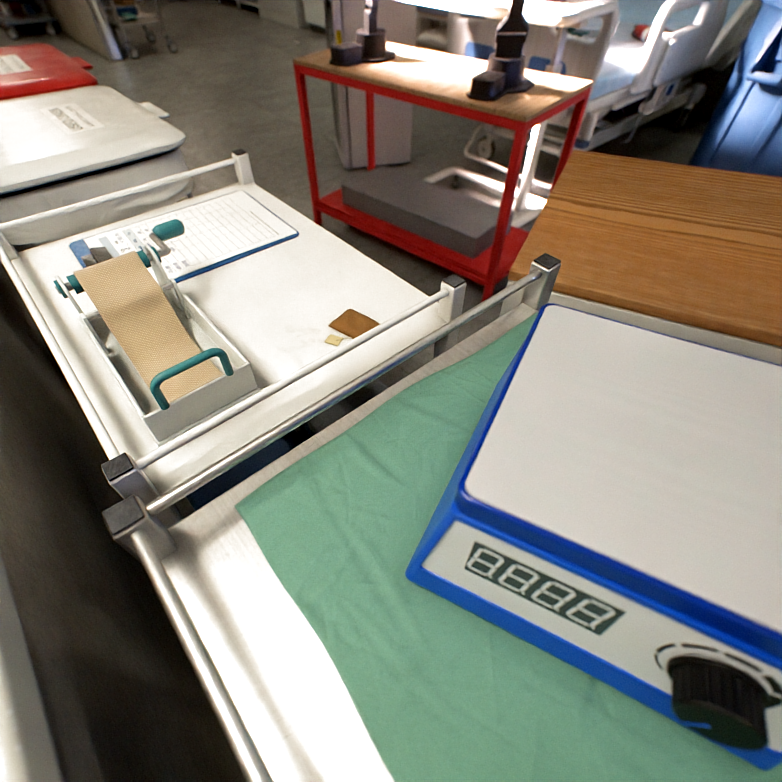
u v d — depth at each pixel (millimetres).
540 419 260
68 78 1203
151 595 680
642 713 271
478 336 498
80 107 1047
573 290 756
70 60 1323
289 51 5000
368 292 654
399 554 336
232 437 486
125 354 551
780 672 199
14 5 5498
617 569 206
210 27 5799
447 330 433
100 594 479
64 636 351
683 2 1998
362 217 2209
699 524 216
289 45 5178
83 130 951
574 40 1963
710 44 2377
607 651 254
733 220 885
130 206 960
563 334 308
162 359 532
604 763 256
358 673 285
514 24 1450
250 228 773
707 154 2344
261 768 220
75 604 405
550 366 288
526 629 280
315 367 488
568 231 868
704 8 2175
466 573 275
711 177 1012
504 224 1657
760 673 205
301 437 836
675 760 257
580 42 1949
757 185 980
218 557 338
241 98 3940
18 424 584
